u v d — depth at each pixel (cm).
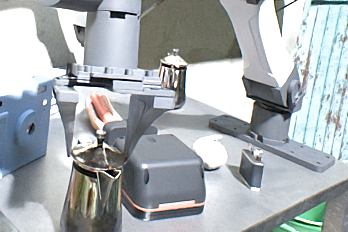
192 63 149.8
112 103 95.0
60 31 113.2
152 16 133.3
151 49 135.9
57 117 84.5
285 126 81.2
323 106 223.5
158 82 43.7
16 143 63.6
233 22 71.3
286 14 180.6
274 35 72.6
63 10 112.5
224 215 60.0
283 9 178.4
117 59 45.0
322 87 218.9
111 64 44.9
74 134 78.1
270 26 70.9
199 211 59.2
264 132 81.7
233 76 166.4
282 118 80.7
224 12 155.2
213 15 151.7
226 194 65.1
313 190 69.7
